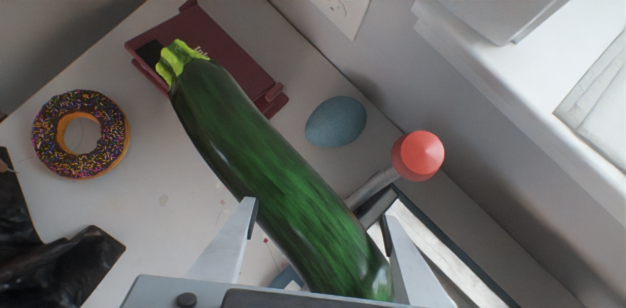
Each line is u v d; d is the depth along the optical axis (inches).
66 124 24.09
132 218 24.35
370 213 20.60
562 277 25.55
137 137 24.99
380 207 20.69
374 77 24.19
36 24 24.69
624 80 15.23
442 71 19.30
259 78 23.64
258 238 24.80
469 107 19.81
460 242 25.84
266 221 10.92
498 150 20.67
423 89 21.47
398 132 26.45
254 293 5.84
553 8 13.14
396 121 26.21
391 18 19.19
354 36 22.11
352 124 23.98
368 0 19.05
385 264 10.47
